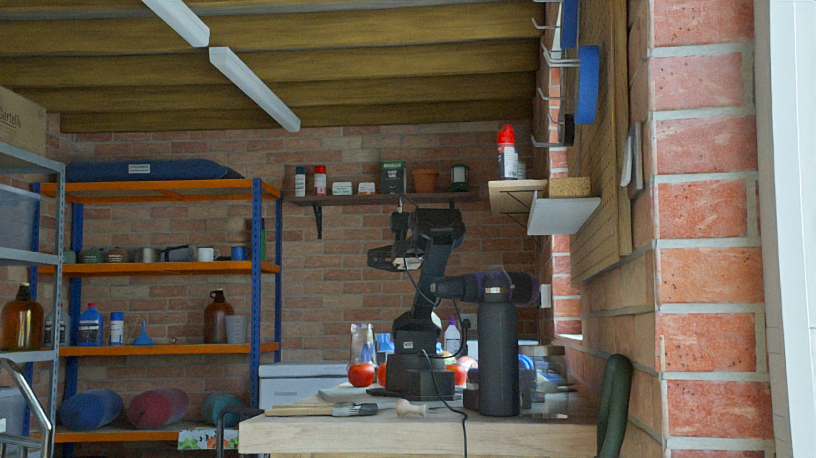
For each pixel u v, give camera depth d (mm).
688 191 1009
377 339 2931
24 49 3530
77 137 5082
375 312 4767
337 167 4876
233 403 4469
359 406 1527
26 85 4011
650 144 1021
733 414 979
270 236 4884
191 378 4861
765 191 973
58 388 4874
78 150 5073
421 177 4607
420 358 1778
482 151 4782
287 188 4899
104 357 4931
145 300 4937
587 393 1872
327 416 1507
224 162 4961
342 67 3833
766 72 968
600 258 1330
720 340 987
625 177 1085
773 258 950
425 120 4683
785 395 927
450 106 4673
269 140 4940
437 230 1614
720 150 1009
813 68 961
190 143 4998
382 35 3357
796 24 968
